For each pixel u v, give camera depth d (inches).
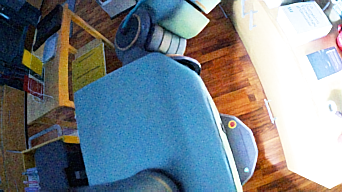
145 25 10.79
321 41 23.16
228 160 8.24
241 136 44.77
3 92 74.18
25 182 33.22
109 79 9.41
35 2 107.83
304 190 43.54
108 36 78.86
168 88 8.38
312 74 22.24
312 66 21.80
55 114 80.41
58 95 37.94
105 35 79.67
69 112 77.19
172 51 12.47
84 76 65.13
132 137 8.35
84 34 85.21
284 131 41.40
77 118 9.64
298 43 23.97
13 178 64.08
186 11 10.41
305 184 43.93
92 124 9.20
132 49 11.23
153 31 10.80
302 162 31.40
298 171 34.86
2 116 69.82
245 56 58.54
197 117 8.38
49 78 40.60
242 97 56.39
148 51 11.23
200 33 65.17
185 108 8.29
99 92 9.45
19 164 71.85
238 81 57.74
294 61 24.45
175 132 7.82
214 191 7.28
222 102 58.04
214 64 61.28
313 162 25.32
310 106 23.17
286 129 39.20
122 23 11.89
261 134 52.32
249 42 47.72
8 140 69.77
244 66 58.03
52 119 48.87
